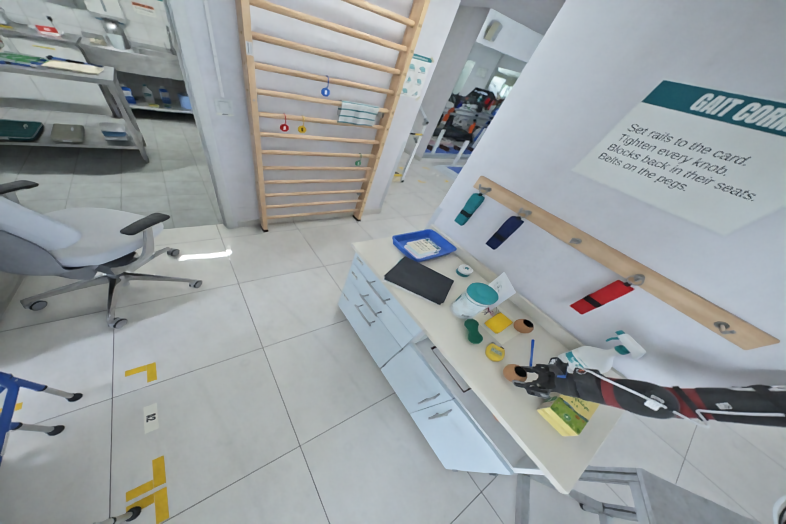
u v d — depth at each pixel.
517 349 0.941
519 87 0.906
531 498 1.190
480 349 0.903
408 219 3.005
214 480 1.003
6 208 0.785
